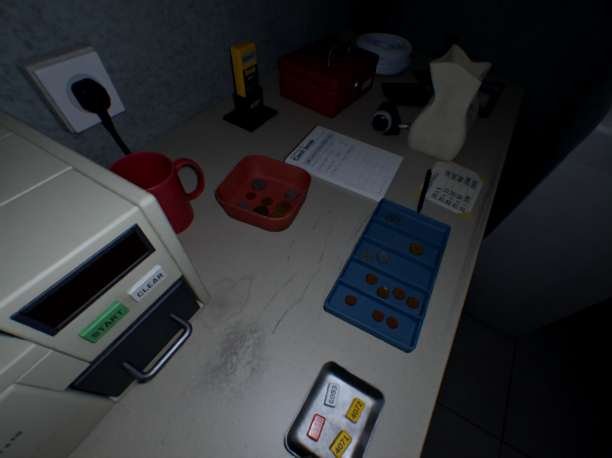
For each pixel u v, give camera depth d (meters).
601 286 0.794
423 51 1.331
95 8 0.387
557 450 0.983
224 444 0.288
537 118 1.293
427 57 0.920
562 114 0.921
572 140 0.670
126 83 0.466
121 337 0.252
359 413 0.299
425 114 0.560
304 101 0.659
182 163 0.398
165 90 0.530
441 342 0.374
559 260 0.809
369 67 0.673
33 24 0.344
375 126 0.617
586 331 1.262
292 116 0.643
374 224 0.474
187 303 0.317
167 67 0.513
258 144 0.572
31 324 0.170
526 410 1.047
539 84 1.207
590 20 1.015
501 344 1.186
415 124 0.575
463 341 1.176
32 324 0.171
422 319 0.368
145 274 0.238
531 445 0.984
